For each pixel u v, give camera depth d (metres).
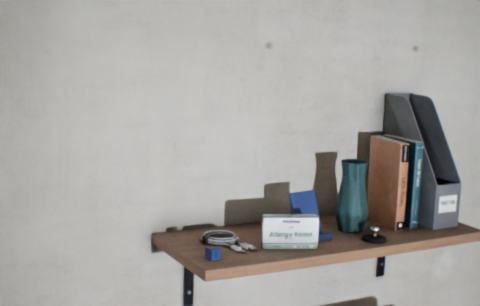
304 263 1.431
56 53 1.416
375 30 1.721
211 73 1.562
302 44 1.644
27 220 1.442
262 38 1.599
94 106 1.465
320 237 1.534
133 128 1.507
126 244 1.540
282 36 1.619
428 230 1.630
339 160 1.733
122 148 1.504
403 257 1.865
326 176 1.725
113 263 1.534
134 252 1.550
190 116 1.557
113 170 1.503
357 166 1.573
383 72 1.749
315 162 1.706
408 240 1.554
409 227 1.645
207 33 1.543
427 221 1.649
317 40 1.658
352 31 1.694
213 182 1.603
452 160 1.668
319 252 1.463
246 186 1.639
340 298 1.800
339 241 1.538
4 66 1.376
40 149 1.432
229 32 1.564
